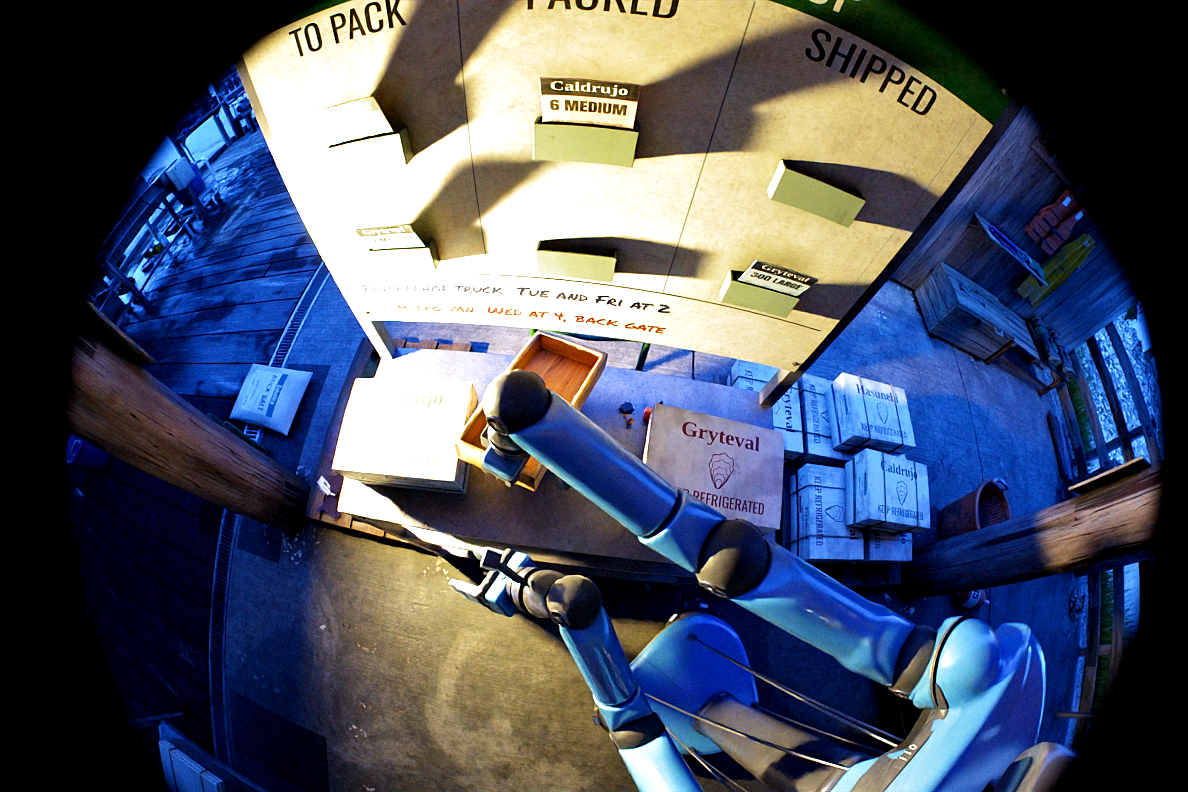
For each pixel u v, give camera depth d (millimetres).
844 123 289
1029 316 2141
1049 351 1949
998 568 1076
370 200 452
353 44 202
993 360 2344
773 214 455
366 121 296
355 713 1336
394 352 926
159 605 1240
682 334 752
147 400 579
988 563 1131
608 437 488
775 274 519
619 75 291
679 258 569
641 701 627
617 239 546
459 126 354
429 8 185
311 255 2065
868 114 264
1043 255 1522
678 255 563
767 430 821
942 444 2072
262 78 192
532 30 233
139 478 1433
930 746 299
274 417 1603
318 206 440
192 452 797
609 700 607
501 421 451
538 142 368
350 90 264
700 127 348
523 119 352
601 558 1191
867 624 449
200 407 1654
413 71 262
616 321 738
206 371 1729
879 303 2379
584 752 1416
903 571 1693
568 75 293
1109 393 1705
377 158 362
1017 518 1061
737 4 184
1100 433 1855
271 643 1360
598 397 944
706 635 1363
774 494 780
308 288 1975
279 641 1373
